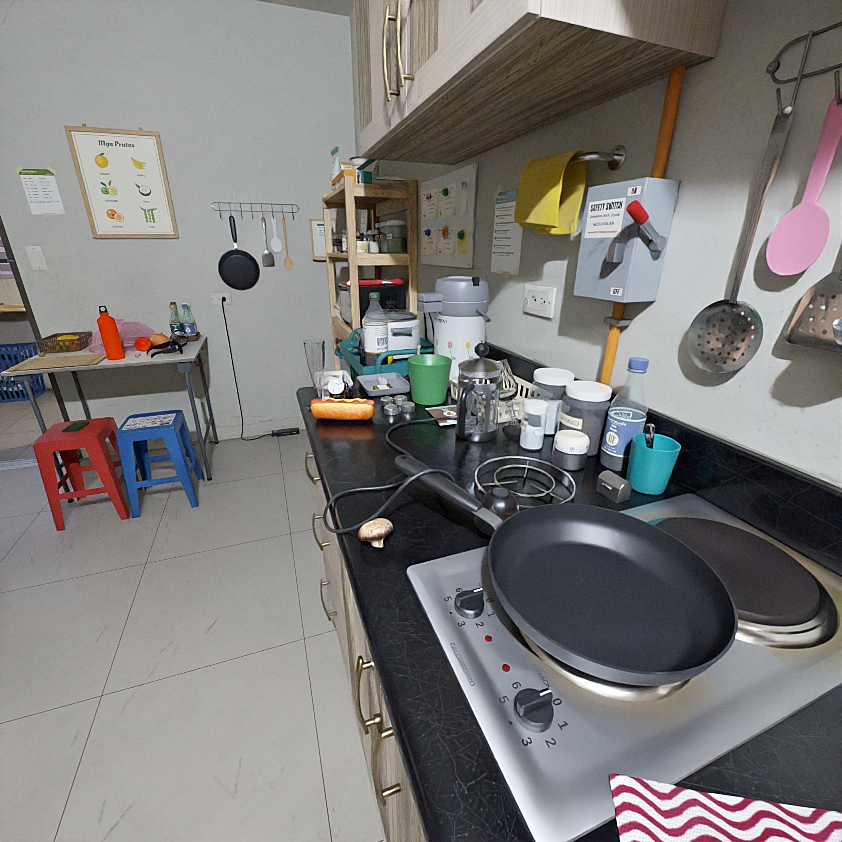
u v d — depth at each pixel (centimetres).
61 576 165.2
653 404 75.5
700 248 63.7
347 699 120.8
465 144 108.3
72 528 193.9
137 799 97.7
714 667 39.5
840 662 39.5
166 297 243.7
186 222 233.6
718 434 64.9
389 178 164.7
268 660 132.2
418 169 163.2
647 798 29.6
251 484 231.6
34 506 210.3
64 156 205.5
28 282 218.8
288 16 215.4
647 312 74.2
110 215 220.0
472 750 33.1
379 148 113.0
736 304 59.0
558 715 35.5
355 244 165.9
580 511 54.0
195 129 219.7
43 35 187.4
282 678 126.6
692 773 31.5
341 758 106.5
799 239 50.4
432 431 91.6
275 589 160.1
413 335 153.8
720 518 61.5
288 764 105.1
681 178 64.9
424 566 51.9
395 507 64.7
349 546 56.5
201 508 209.9
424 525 60.5
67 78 195.5
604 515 53.2
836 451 50.9
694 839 27.7
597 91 70.9
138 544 183.9
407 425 94.7
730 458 61.5
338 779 102.2
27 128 197.1
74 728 112.2
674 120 63.4
